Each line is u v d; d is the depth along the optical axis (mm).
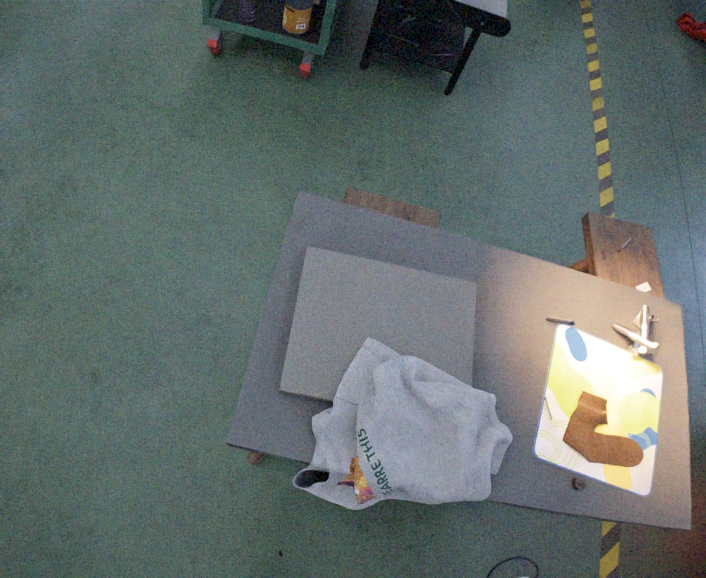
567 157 2285
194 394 1544
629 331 1159
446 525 1532
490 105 2317
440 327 1078
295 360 988
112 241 1687
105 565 1297
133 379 1523
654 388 1146
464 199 2056
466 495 960
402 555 1471
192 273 1701
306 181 1939
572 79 2540
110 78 1961
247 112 2019
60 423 1424
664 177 2388
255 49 2172
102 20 2084
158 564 1329
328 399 972
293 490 1489
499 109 2319
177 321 1625
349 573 1422
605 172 2300
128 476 1408
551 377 1102
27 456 1365
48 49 1965
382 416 938
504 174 2157
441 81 2316
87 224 1693
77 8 2089
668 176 2398
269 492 1473
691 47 3004
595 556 1574
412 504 1540
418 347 1050
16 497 1313
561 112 2408
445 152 2138
